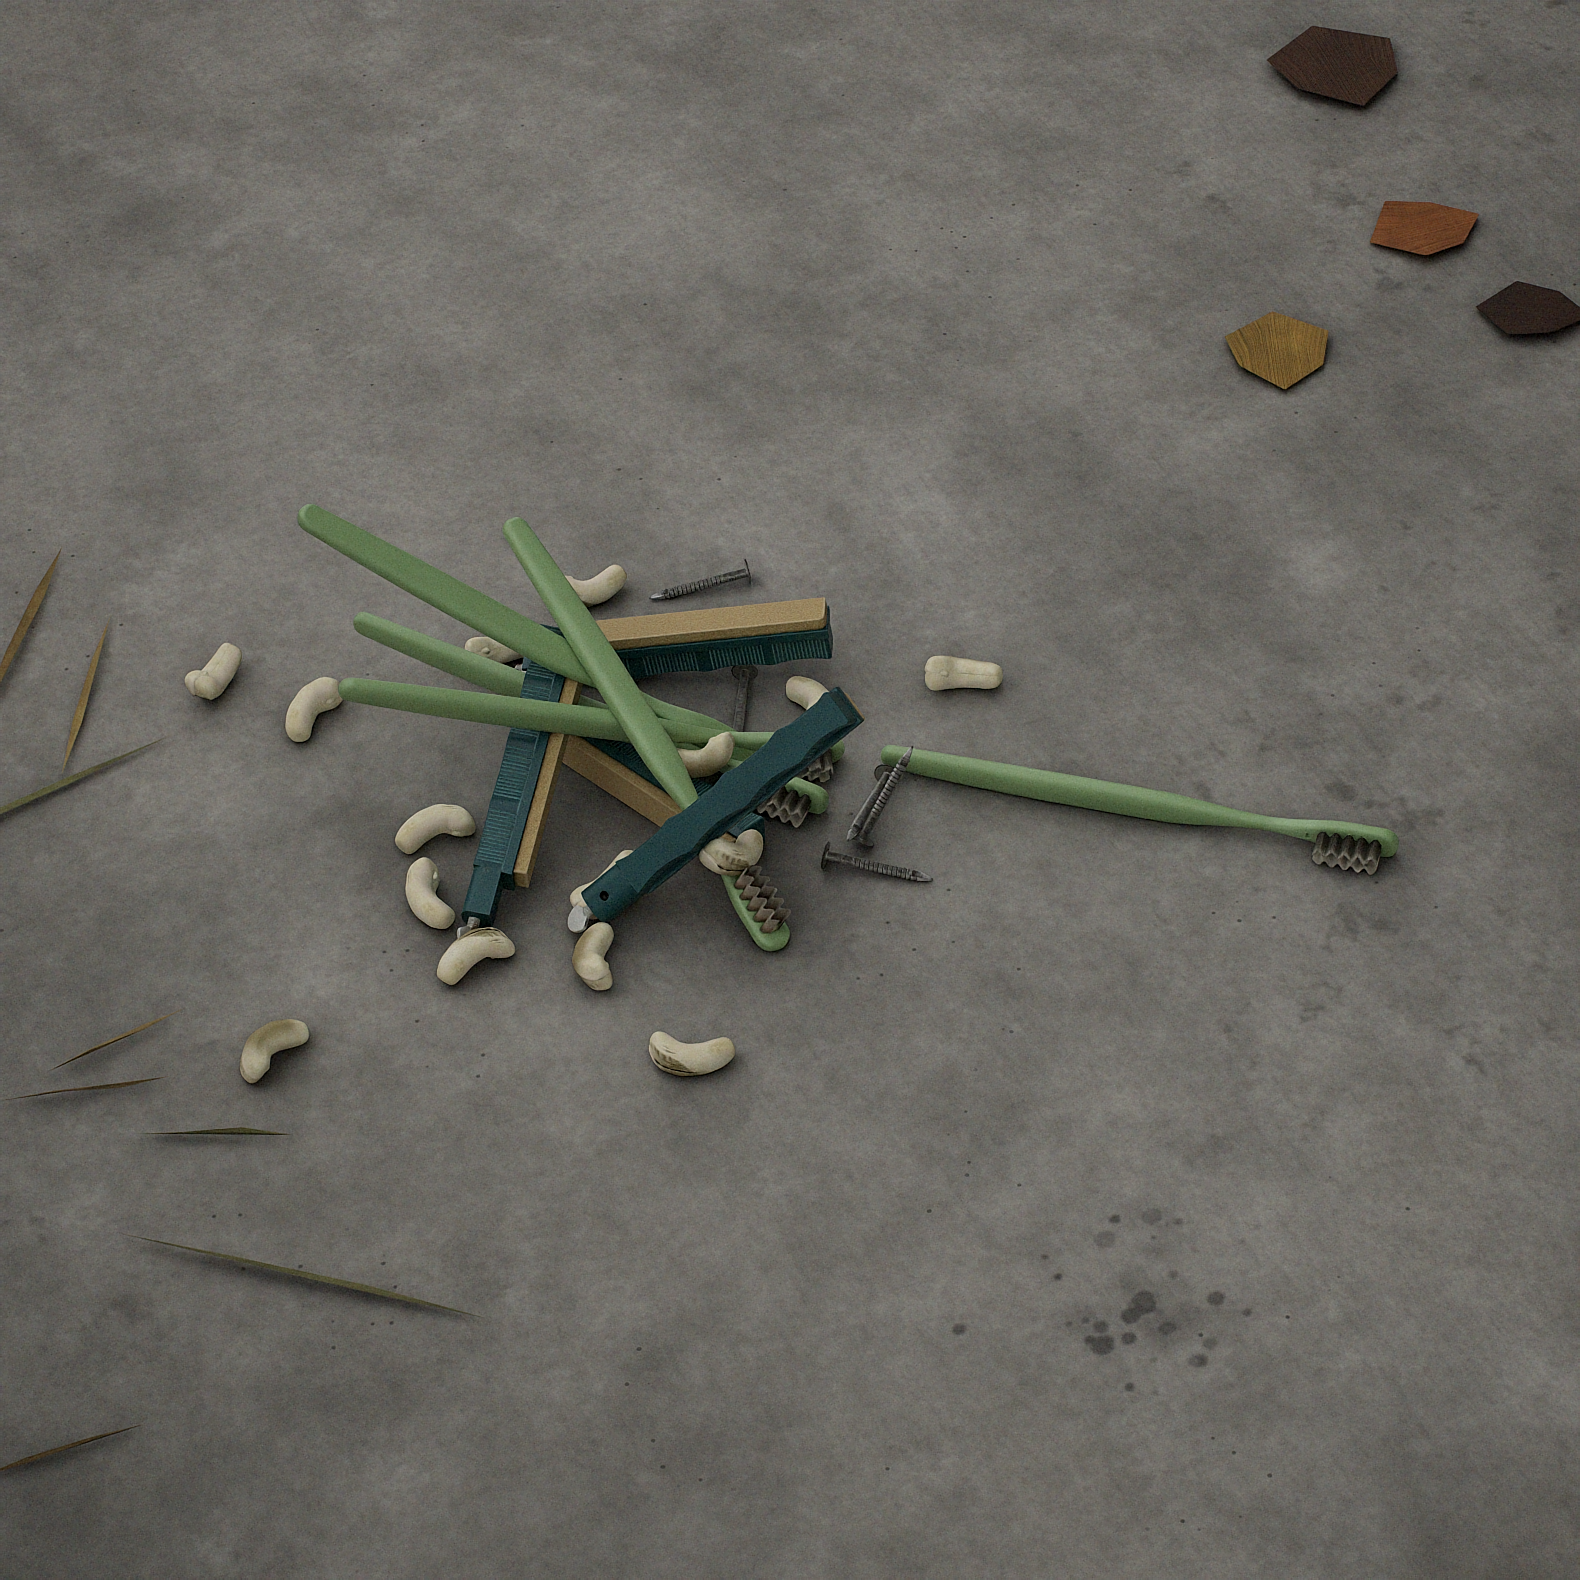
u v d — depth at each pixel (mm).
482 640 1421
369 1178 1257
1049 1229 1227
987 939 1319
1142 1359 1188
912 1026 1292
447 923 1330
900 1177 1245
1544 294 1555
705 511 1489
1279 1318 1197
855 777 1379
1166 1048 1279
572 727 1344
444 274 1607
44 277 1620
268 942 1335
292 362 1569
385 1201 1249
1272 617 1428
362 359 1568
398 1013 1308
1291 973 1300
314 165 1668
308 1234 1241
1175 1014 1290
